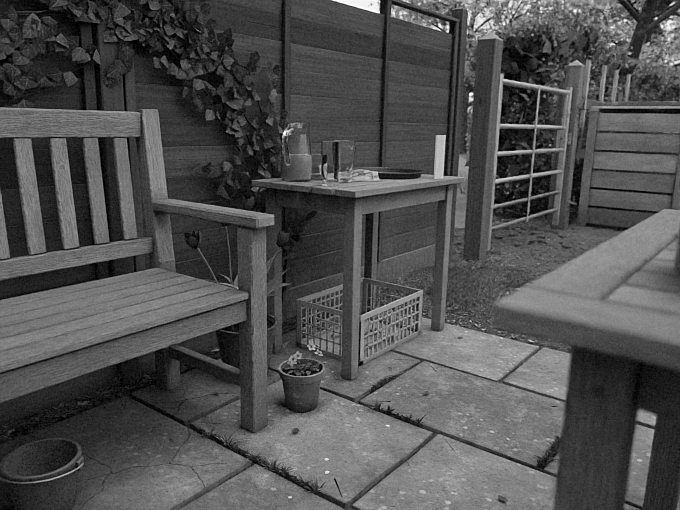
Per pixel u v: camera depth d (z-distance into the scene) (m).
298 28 2.452
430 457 1.594
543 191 5.822
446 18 3.370
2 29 1.537
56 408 1.827
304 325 2.654
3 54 1.538
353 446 1.645
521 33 5.498
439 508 1.382
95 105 1.785
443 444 1.660
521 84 4.073
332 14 2.607
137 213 1.955
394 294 3.152
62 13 1.658
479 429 1.749
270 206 2.165
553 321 0.481
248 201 2.099
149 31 1.867
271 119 2.347
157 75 1.962
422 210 3.535
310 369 1.837
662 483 1.127
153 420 1.761
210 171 2.139
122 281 1.696
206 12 2.023
